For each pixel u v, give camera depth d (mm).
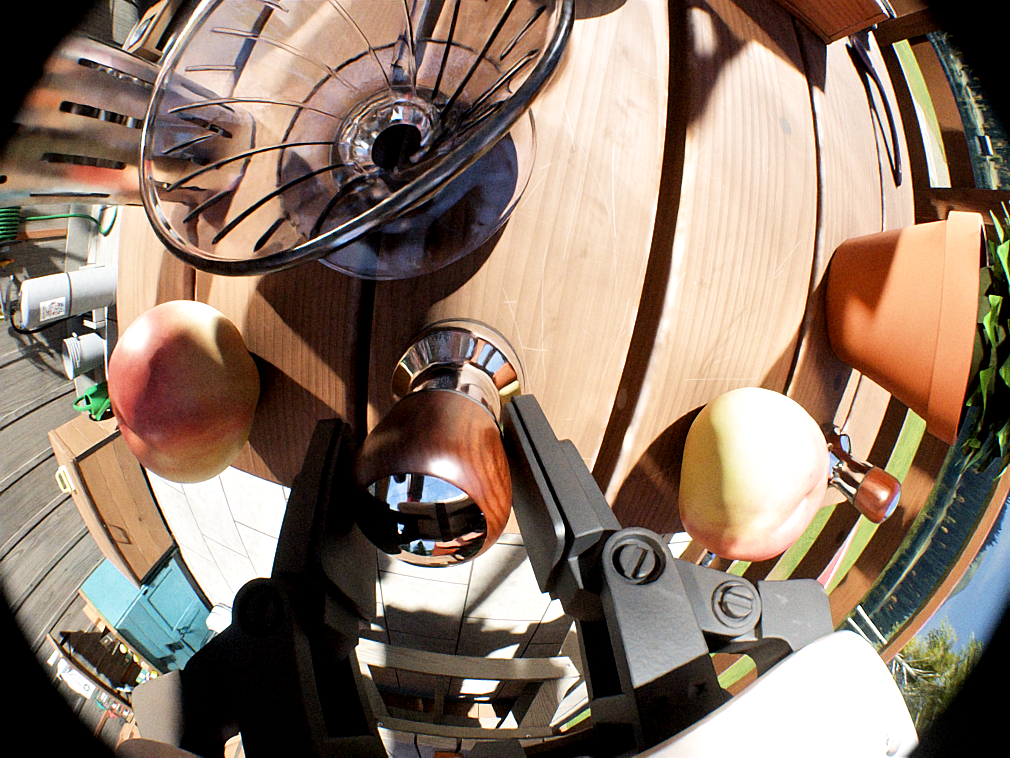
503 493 55
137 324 62
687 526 122
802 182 114
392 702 1474
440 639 1328
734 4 75
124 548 639
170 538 1065
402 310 127
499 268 125
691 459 123
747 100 101
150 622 613
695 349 139
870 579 283
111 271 621
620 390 168
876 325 91
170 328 70
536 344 134
